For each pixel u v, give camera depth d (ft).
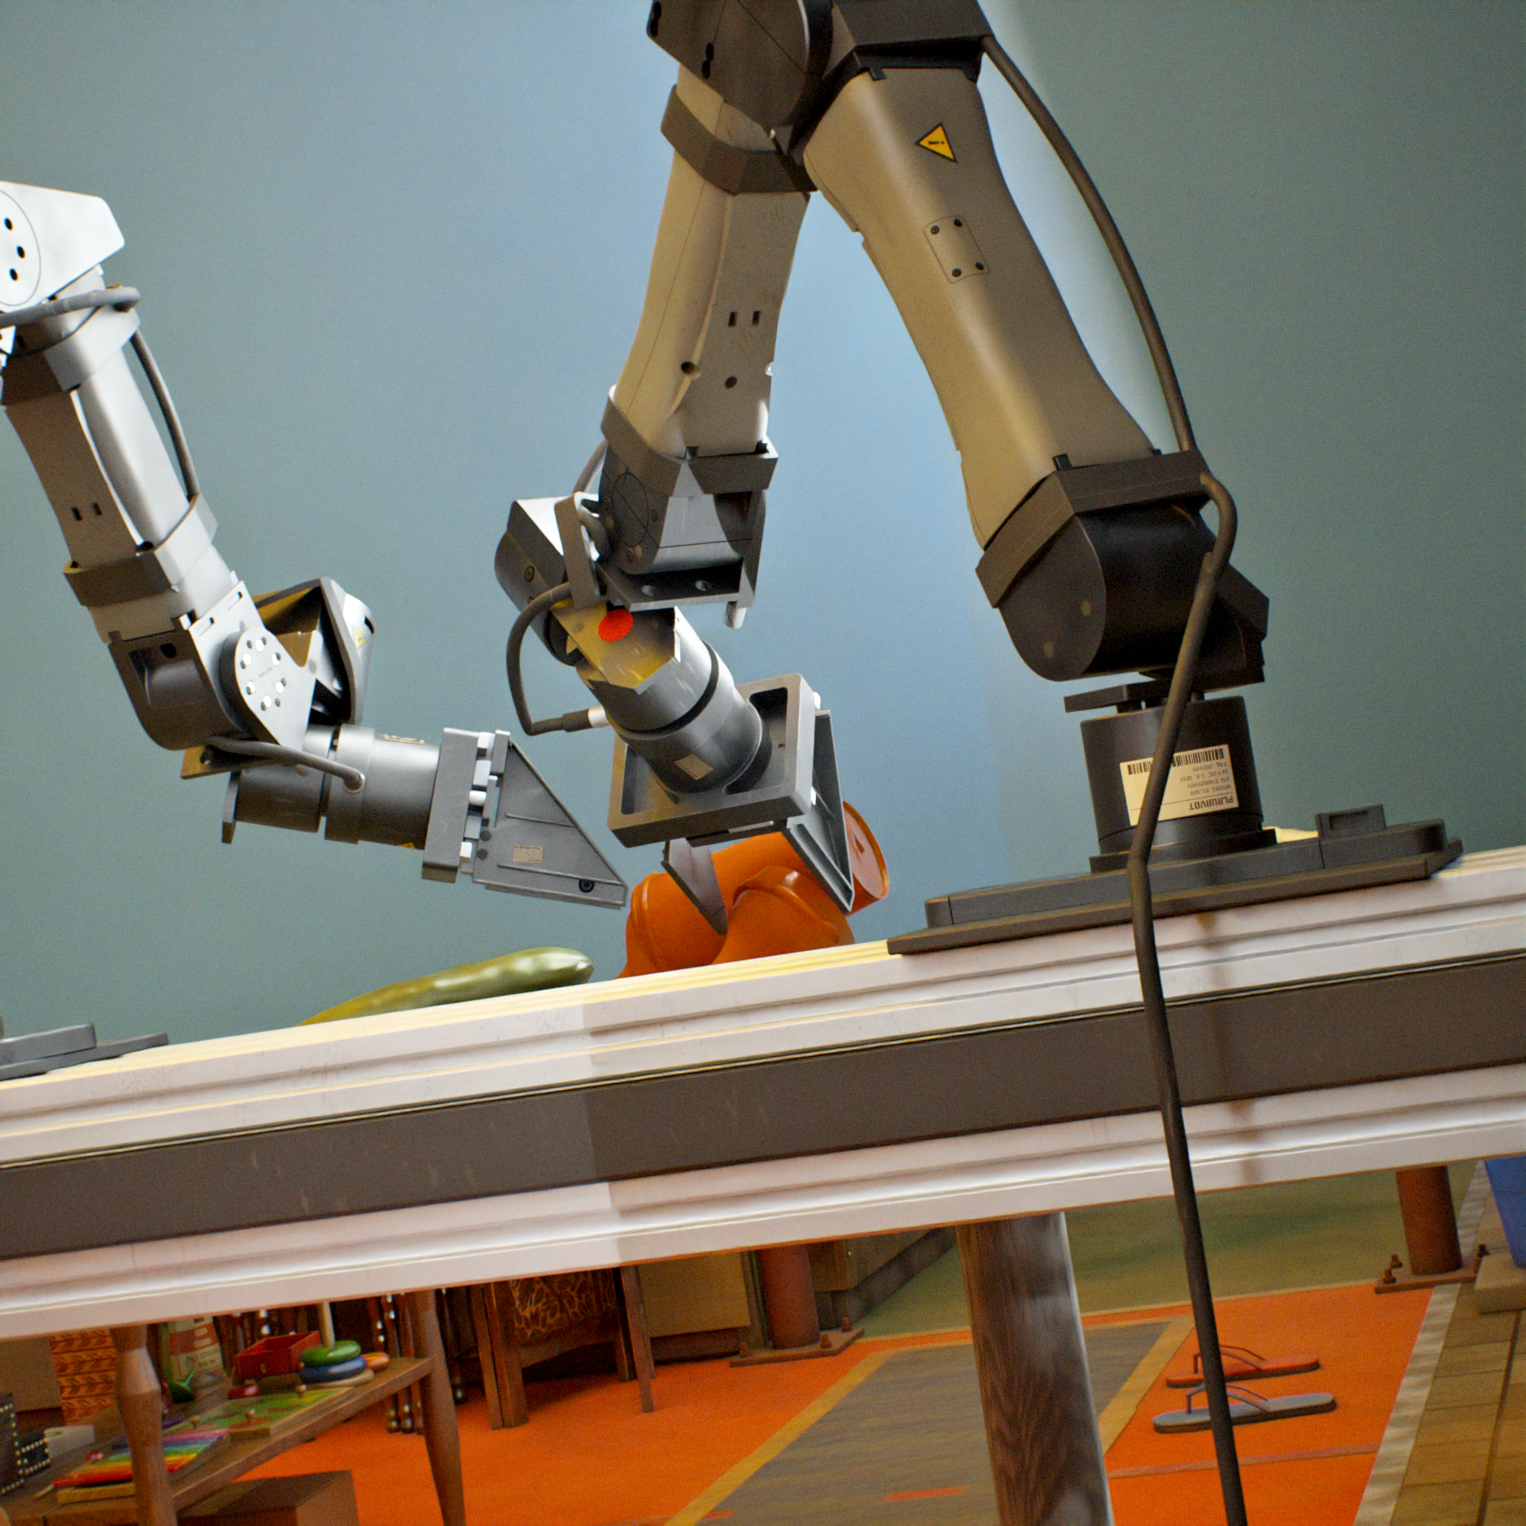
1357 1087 3.469
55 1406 19.492
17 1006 6.914
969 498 3.899
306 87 6.694
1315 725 6.148
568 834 5.282
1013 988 3.582
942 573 6.342
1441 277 6.070
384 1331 17.733
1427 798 6.093
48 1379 19.501
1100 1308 18.163
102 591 4.958
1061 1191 3.560
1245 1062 3.469
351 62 6.666
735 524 4.663
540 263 6.560
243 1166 3.793
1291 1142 3.513
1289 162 6.143
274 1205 3.783
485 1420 17.641
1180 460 3.821
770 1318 18.319
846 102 4.016
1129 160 6.227
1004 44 6.290
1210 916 3.516
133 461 4.893
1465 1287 16.932
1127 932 3.541
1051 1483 6.800
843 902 5.144
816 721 5.118
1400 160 6.087
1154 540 3.766
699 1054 3.678
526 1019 3.735
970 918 3.712
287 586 6.725
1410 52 6.078
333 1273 3.800
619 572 4.713
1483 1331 15.585
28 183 6.873
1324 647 6.141
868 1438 15.320
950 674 6.341
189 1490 10.842
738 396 4.545
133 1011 6.839
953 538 6.335
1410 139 6.081
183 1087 3.858
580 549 4.729
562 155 6.543
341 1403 12.180
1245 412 6.174
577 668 4.810
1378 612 6.112
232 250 6.746
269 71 6.716
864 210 4.031
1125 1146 3.563
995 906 3.706
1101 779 3.740
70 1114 3.917
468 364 6.607
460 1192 3.719
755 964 4.096
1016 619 3.857
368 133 6.658
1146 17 6.213
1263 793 6.178
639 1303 17.902
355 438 6.678
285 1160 3.778
